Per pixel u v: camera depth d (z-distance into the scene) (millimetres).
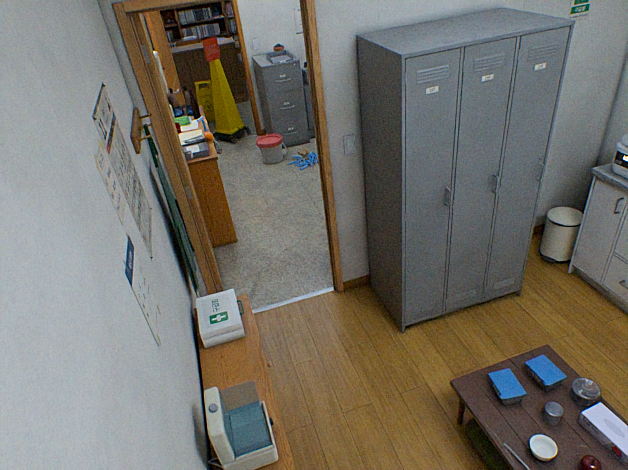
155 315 1480
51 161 901
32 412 583
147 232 1747
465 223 2693
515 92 2310
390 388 2716
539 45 2207
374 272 3315
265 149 5382
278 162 5502
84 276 913
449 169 2445
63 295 782
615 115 3298
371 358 2915
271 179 5151
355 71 2597
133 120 2129
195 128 4289
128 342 1097
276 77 5323
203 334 2145
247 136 6314
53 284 753
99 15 2007
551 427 2066
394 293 2996
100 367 866
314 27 2391
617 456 1913
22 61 889
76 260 892
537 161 2601
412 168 2371
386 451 2401
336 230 3141
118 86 2004
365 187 3006
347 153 2852
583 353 2767
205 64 7144
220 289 3262
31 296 664
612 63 3098
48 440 603
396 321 3111
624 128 3255
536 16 2352
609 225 2890
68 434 664
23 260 670
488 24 2323
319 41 2450
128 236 1405
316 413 2633
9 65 817
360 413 2601
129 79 2276
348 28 2459
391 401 2643
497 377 2233
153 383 1229
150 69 2375
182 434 1415
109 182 1341
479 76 2200
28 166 781
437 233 2669
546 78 2320
